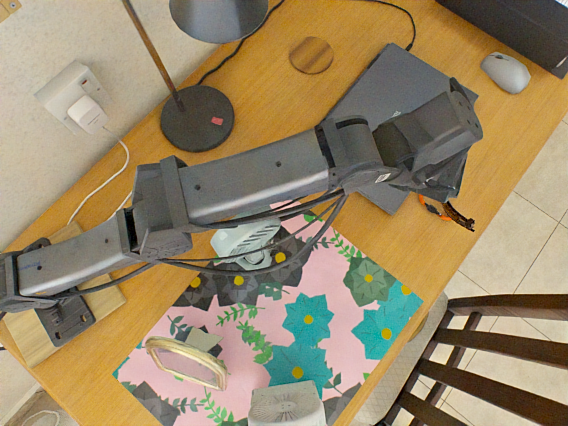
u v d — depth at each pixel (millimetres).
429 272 681
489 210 715
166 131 734
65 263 498
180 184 386
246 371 630
